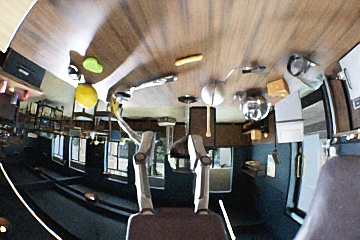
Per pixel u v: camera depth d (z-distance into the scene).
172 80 0.263
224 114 3.703
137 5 0.107
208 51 0.190
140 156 0.109
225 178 4.580
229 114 3.677
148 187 0.086
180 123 5.083
